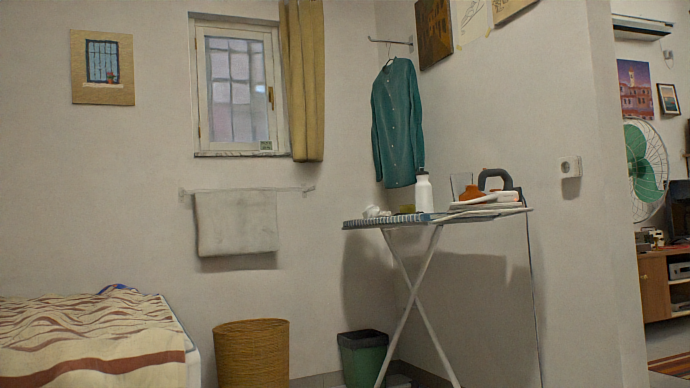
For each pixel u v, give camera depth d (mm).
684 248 3340
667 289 3191
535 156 1867
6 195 2197
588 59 1640
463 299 2302
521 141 1931
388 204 2932
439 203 2453
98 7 2410
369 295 2836
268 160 2674
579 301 1706
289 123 2668
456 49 2286
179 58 2539
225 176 2578
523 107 1915
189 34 2638
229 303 2531
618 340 1573
